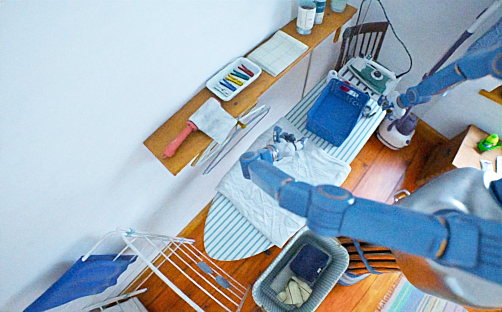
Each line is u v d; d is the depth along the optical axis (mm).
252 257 1682
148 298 1579
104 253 978
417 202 608
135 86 588
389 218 418
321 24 936
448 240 374
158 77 632
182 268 1666
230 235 934
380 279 1558
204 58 726
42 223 595
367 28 1420
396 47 1573
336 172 1007
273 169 635
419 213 432
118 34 455
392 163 1904
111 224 890
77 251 805
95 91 499
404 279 1539
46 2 332
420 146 1950
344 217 456
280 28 935
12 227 530
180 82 716
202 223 1795
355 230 451
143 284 1620
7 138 405
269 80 822
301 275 1081
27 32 337
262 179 619
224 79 816
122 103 589
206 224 956
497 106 1342
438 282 552
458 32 1215
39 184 517
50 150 490
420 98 714
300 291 1041
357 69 1175
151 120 723
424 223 394
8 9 312
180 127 766
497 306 492
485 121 1455
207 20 625
